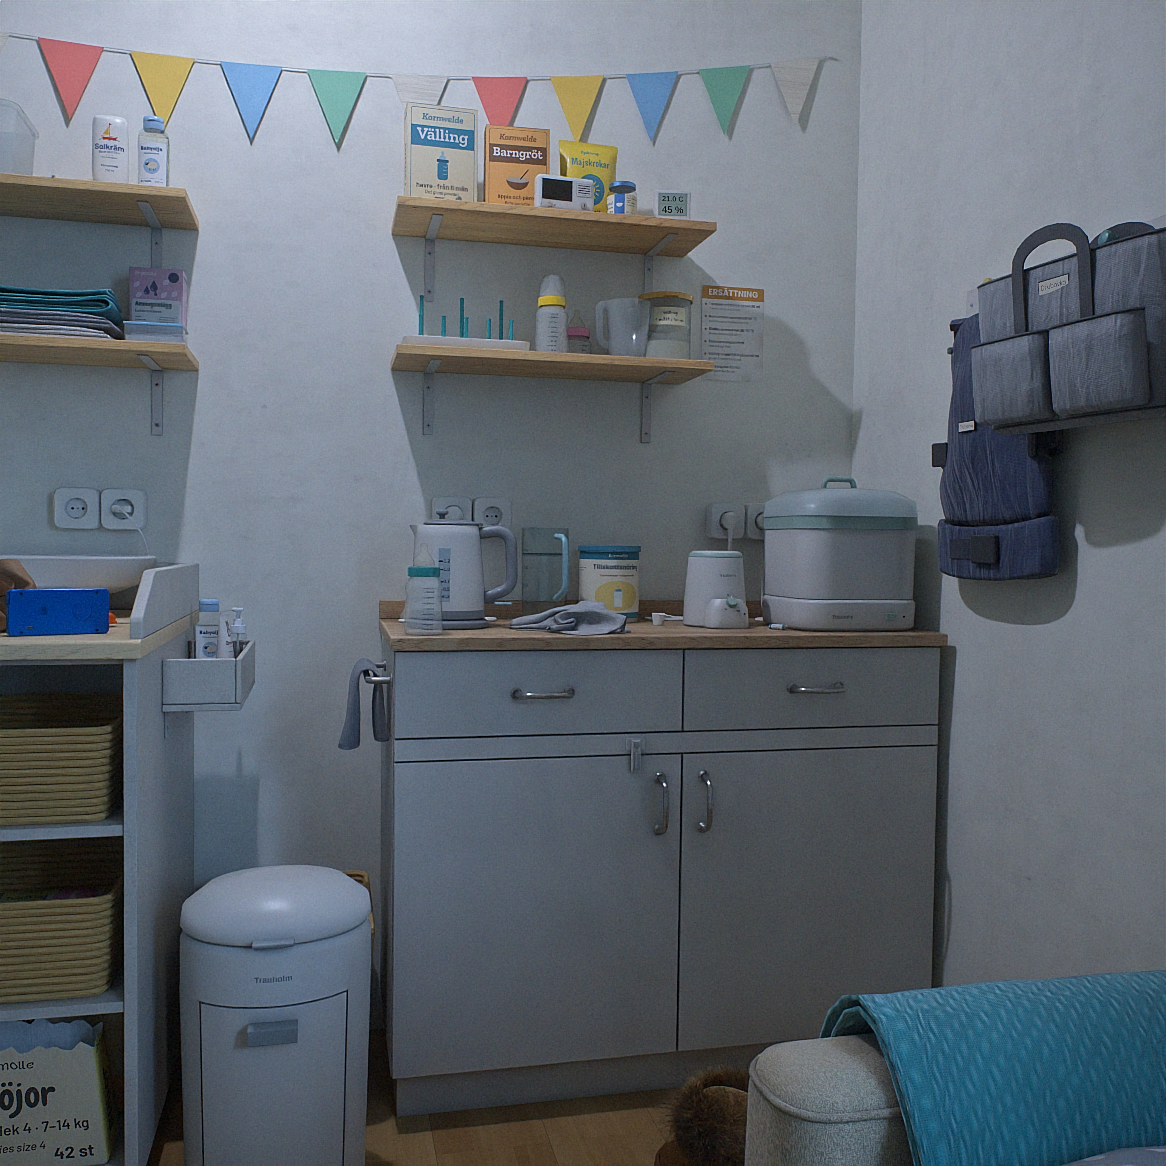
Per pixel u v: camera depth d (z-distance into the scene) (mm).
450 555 2038
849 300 2536
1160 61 1608
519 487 2377
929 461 2223
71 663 1561
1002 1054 939
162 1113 1991
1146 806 1629
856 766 2098
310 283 2260
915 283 2279
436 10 2295
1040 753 1872
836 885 2098
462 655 1915
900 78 2342
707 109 2439
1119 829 1685
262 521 2257
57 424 2161
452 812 1923
